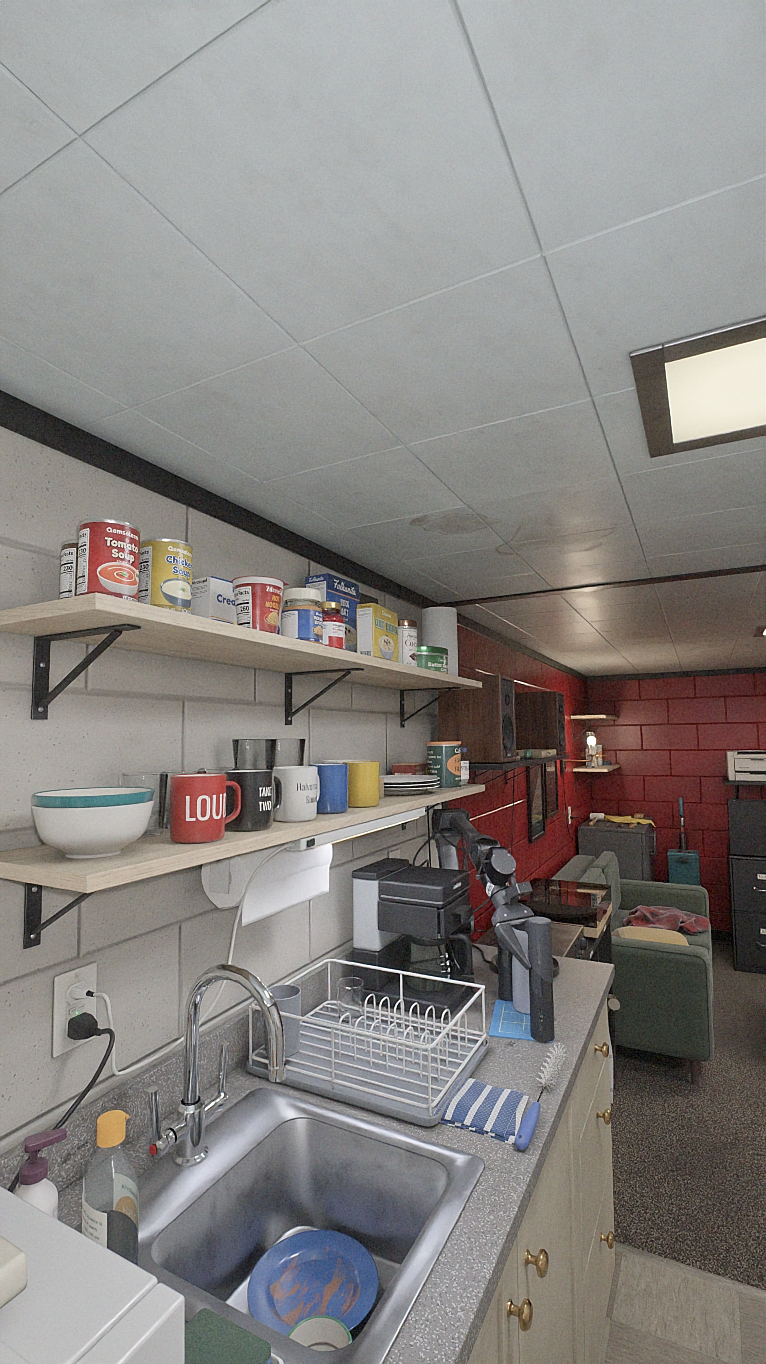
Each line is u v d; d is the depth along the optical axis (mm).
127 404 886
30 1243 529
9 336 729
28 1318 458
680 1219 1897
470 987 1492
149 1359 447
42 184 527
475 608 2341
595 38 418
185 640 927
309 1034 1246
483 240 598
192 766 1137
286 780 1084
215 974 904
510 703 2084
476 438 1002
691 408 905
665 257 619
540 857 3421
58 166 510
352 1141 972
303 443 1013
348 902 1598
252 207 556
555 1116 1014
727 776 4461
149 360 783
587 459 1082
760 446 1035
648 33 415
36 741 872
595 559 1701
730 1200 1970
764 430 966
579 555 1661
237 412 913
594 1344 1333
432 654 1671
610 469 1123
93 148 495
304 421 943
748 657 3938
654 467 1116
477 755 1994
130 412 908
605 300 682
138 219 567
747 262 625
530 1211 963
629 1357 1464
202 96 456
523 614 2465
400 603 1972
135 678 1032
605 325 725
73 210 555
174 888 1083
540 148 501
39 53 422
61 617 742
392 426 962
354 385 847
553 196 548
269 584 1044
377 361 793
